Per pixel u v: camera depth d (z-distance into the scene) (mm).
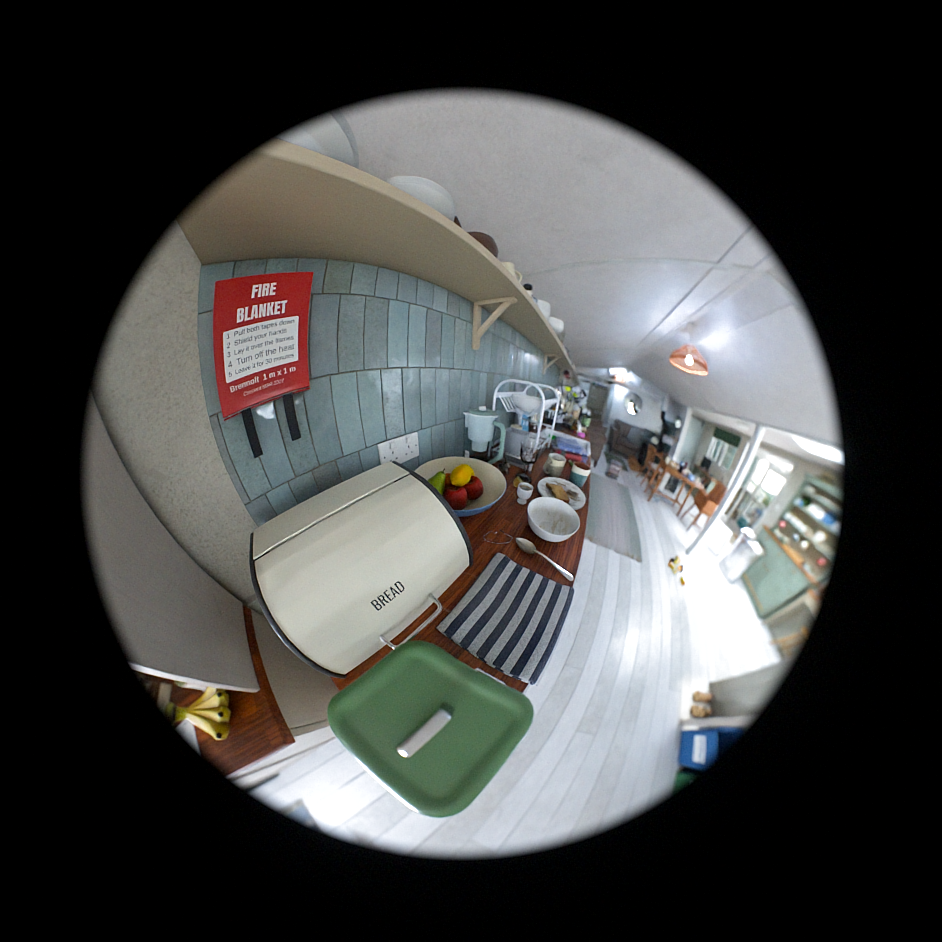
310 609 134
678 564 841
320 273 128
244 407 132
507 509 554
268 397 168
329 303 192
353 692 63
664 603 596
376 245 130
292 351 170
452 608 288
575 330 1183
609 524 1597
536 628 236
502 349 781
